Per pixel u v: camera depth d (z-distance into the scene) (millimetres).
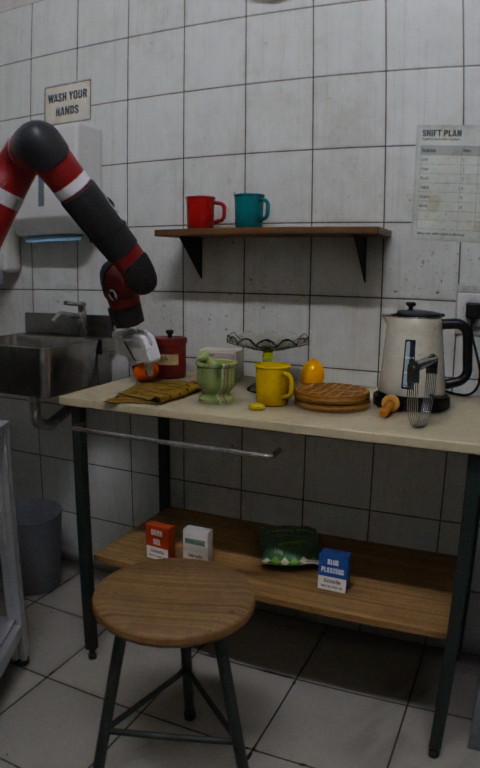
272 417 1346
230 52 1728
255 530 1839
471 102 1483
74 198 1379
